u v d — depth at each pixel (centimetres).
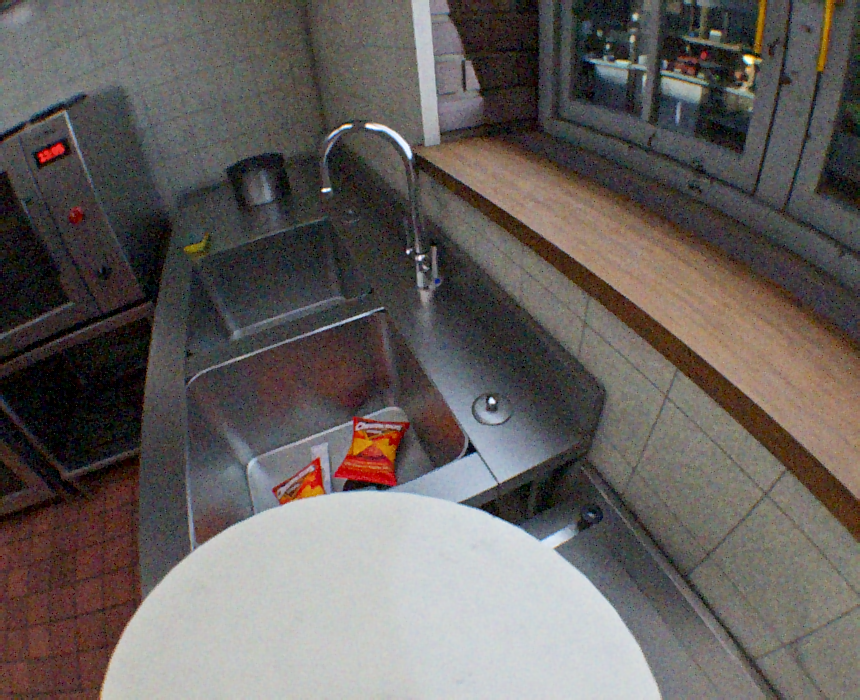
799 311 38.6
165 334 88.3
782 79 41.6
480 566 26.2
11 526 134.8
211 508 63.9
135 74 124.6
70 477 138.0
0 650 89.3
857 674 24.1
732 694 41.3
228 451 86.5
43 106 111.4
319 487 83.2
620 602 57.3
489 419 65.4
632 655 21.2
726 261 46.2
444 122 82.0
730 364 33.9
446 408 69.2
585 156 76.5
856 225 40.2
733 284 42.7
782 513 33.3
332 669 20.4
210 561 27.0
